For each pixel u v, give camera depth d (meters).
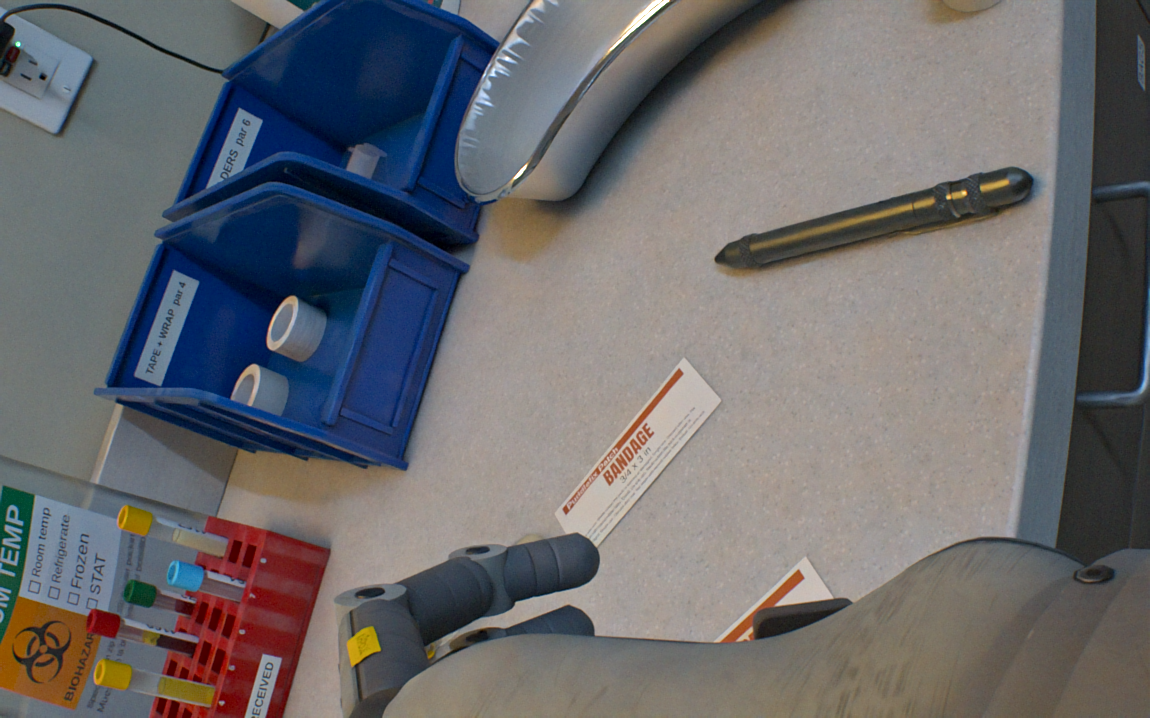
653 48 0.495
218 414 0.534
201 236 0.671
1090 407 0.394
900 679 0.095
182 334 0.716
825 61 0.441
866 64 0.421
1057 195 0.333
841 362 0.373
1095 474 0.410
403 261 0.578
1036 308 0.320
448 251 0.628
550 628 0.235
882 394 0.354
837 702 0.098
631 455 0.435
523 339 0.531
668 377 0.438
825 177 0.415
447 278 0.598
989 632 0.092
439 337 0.596
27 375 0.670
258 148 0.763
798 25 0.464
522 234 0.572
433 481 0.542
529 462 0.488
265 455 0.715
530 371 0.516
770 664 0.108
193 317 0.722
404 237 0.569
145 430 0.707
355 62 0.679
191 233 0.670
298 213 0.572
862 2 0.437
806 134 0.433
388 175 0.729
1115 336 0.435
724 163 0.466
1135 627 0.072
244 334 0.749
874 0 0.432
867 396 0.358
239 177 0.599
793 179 0.429
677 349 0.442
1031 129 0.346
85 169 0.703
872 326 0.368
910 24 0.410
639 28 0.470
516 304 0.549
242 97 0.755
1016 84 0.358
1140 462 0.457
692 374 0.428
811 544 0.352
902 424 0.343
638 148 0.521
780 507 0.368
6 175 0.664
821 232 0.388
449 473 0.534
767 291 0.415
